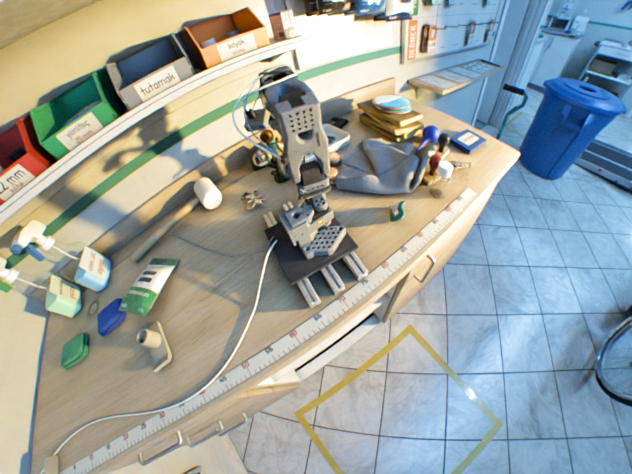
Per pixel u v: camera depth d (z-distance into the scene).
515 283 1.071
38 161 0.216
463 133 0.568
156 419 0.278
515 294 1.035
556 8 1.846
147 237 0.546
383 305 0.861
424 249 0.401
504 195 1.446
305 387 0.986
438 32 0.689
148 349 0.359
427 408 0.828
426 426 0.781
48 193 0.341
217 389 0.307
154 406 0.293
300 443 0.823
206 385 0.309
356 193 0.508
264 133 0.463
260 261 0.444
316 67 0.581
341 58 0.600
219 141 0.573
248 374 0.319
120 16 0.256
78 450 0.243
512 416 0.706
